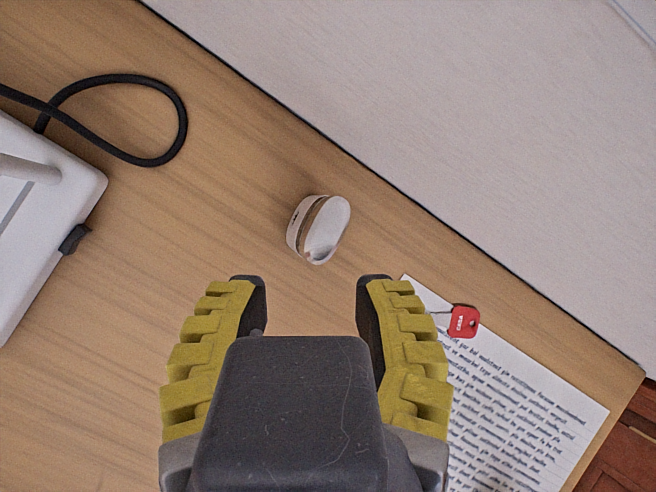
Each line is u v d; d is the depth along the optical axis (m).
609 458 1.153
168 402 0.100
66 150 0.225
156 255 0.249
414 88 0.143
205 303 0.140
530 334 0.308
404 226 0.278
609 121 0.101
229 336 0.125
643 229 0.138
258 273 0.263
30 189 0.205
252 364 0.061
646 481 1.052
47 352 0.244
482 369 0.302
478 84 0.119
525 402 0.313
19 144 0.202
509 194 0.178
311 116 0.247
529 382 0.312
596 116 0.102
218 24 0.199
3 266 0.207
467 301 0.294
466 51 0.109
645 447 1.094
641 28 0.073
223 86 0.245
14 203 0.205
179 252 0.252
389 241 0.277
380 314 0.137
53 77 0.227
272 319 0.268
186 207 0.249
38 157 0.204
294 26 0.154
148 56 0.235
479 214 0.228
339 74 0.169
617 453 1.142
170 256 0.251
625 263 0.172
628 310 0.227
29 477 0.251
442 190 0.228
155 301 0.253
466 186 0.200
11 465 0.248
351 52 0.146
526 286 0.303
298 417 0.052
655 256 0.151
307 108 0.237
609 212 0.141
